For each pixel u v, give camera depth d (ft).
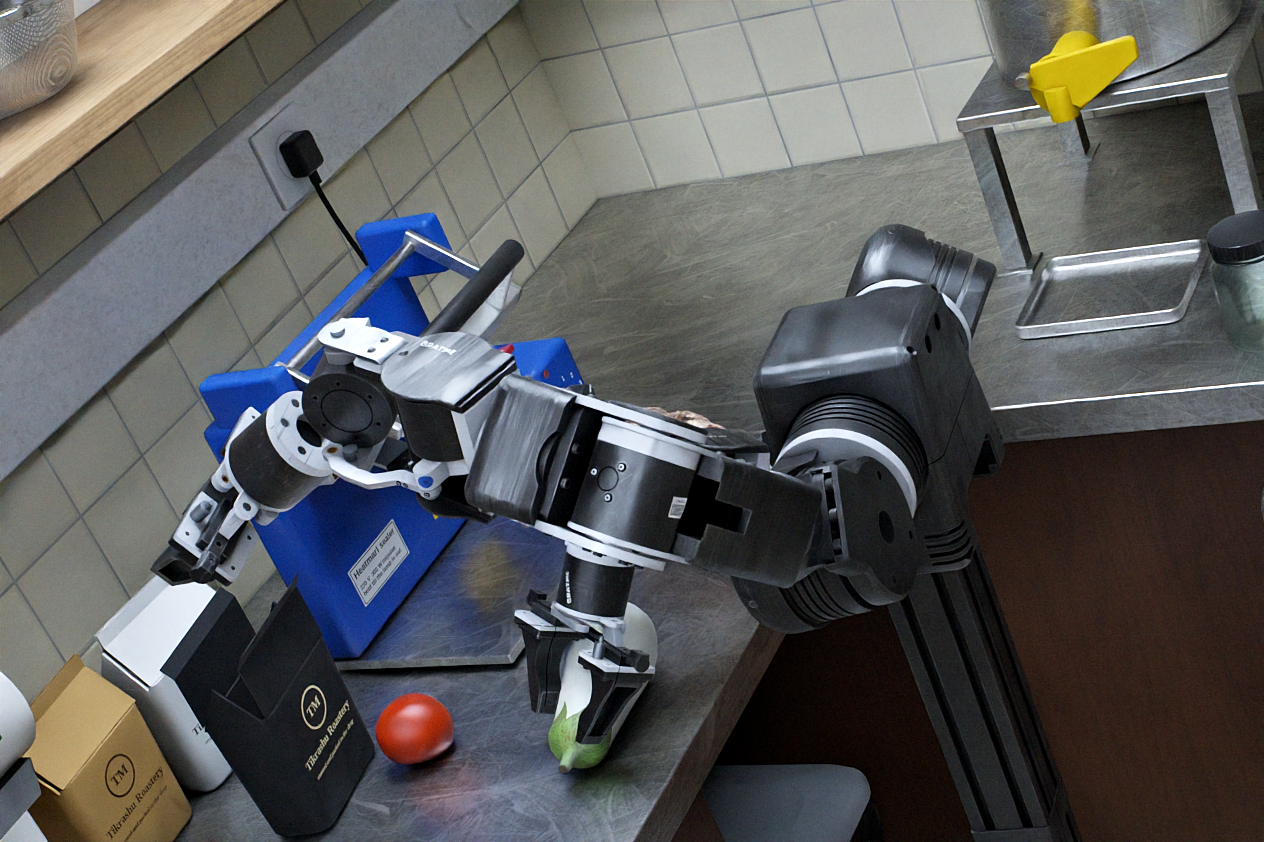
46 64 5.654
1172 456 6.469
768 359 4.733
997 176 7.077
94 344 6.388
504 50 8.662
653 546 3.781
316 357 6.350
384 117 7.691
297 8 7.552
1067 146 7.851
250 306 7.230
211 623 5.777
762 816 7.300
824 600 4.362
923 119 8.408
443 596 6.597
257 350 7.245
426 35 7.946
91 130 5.591
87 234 6.604
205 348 7.025
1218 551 6.617
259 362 7.250
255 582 7.157
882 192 8.233
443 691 6.229
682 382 7.421
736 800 7.424
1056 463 6.641
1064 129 7.815
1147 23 6.679
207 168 6.868
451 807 5.716
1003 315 7.033
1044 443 6.612
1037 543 6.856
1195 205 7.237
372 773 5.987
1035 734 5.332
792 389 4.670
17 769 4.956
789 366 4.675
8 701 4.907
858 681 7.512
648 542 3.772
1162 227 7.182
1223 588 6.694
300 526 6.235
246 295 7.217
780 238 8.190
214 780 6.168
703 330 7.723
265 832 5.918
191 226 6.785
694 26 8.532
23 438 6.124
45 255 6.449
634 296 8.194
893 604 5.040
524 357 6.970
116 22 6.383
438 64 7.999
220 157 6.924
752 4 8.379
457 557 6.781
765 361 4.731
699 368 7.469
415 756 5.856
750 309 7.739
